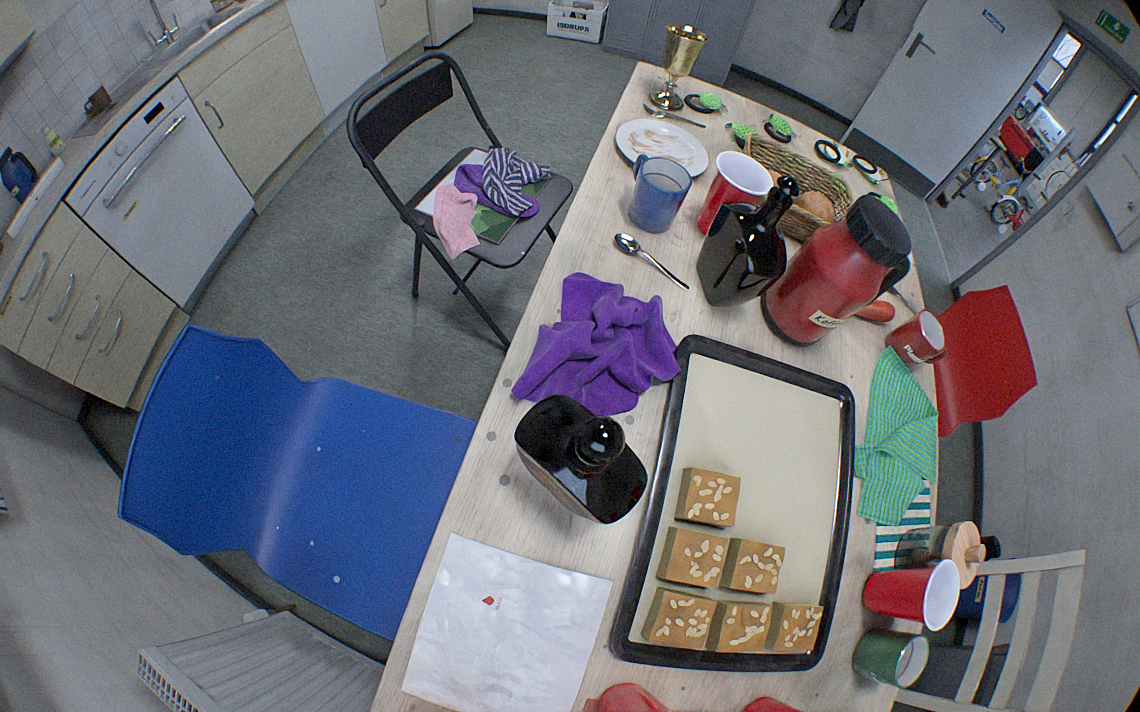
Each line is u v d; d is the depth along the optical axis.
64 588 0.291
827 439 0.478
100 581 0.420
